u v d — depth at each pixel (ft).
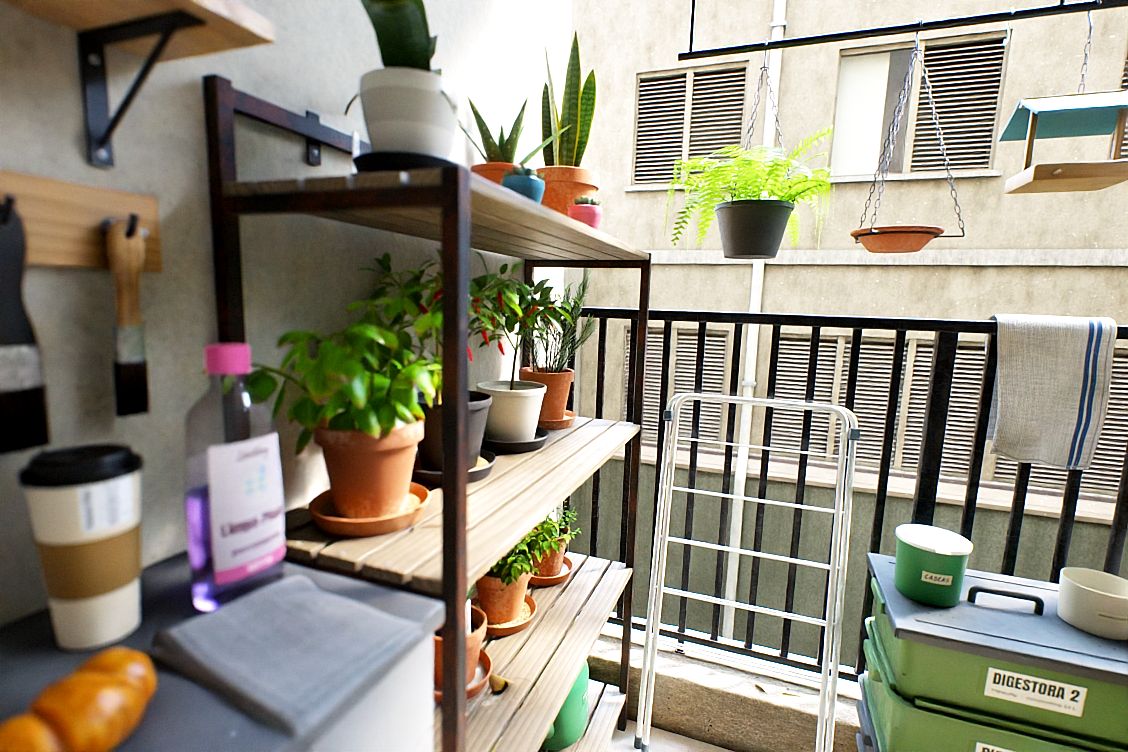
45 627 1.663
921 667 3.371
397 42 2.135
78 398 1.813
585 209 3.559
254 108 2.257
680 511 17.445
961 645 3.214
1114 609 3.231
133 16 1.610
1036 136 4.072
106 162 1.819
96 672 1.244
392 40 2.129
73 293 1.777
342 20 2.736
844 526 4.554
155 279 2.009
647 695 4.903
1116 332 3.900
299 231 2.595
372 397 2.366
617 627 5.863
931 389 4.403
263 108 2.295
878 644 3.934
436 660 3.231
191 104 2.079
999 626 3.365
